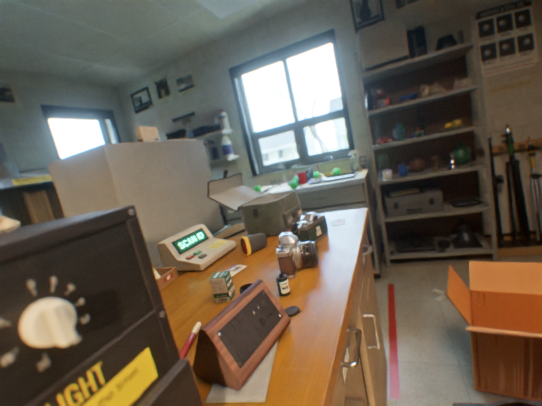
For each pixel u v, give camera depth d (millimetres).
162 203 1102
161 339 269
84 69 3054
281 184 3038
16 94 2691
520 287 1313
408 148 2634
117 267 239
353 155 2745
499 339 1117
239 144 3298
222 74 3177
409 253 2535
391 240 2886
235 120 3247
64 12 2054
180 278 861
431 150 2565
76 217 265
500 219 2361
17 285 174
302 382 367
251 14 2707
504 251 2276
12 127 2632
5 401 158
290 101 3150
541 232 2230
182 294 738
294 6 2719
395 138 2538
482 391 1208
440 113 2472
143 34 2628
